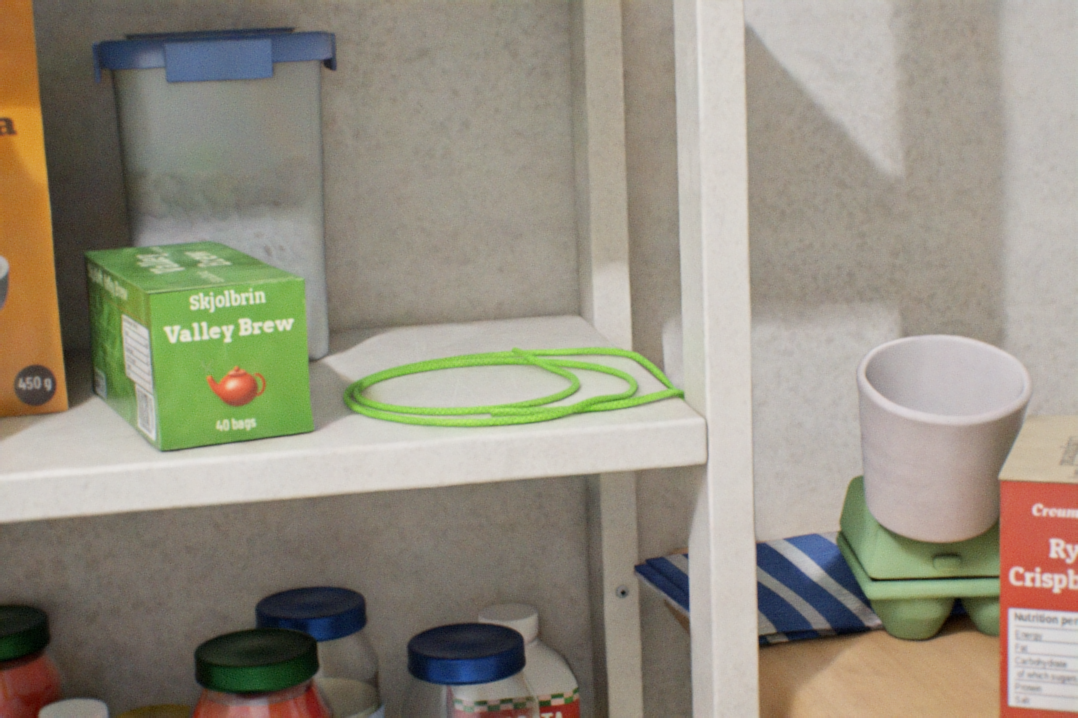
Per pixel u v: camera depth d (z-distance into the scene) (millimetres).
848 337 1279
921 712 997
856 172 1261
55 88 1169
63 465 916
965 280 1286
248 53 1074
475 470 941
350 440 941
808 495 1293
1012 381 1049
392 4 1194
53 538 1215
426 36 1200
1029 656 921
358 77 1198
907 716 993
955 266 1283
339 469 930
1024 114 1273
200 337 929
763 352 1271
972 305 1290
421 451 935
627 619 1238
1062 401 1312
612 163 1186
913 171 1267
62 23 1164
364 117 1203
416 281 1225
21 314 1012
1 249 1003
